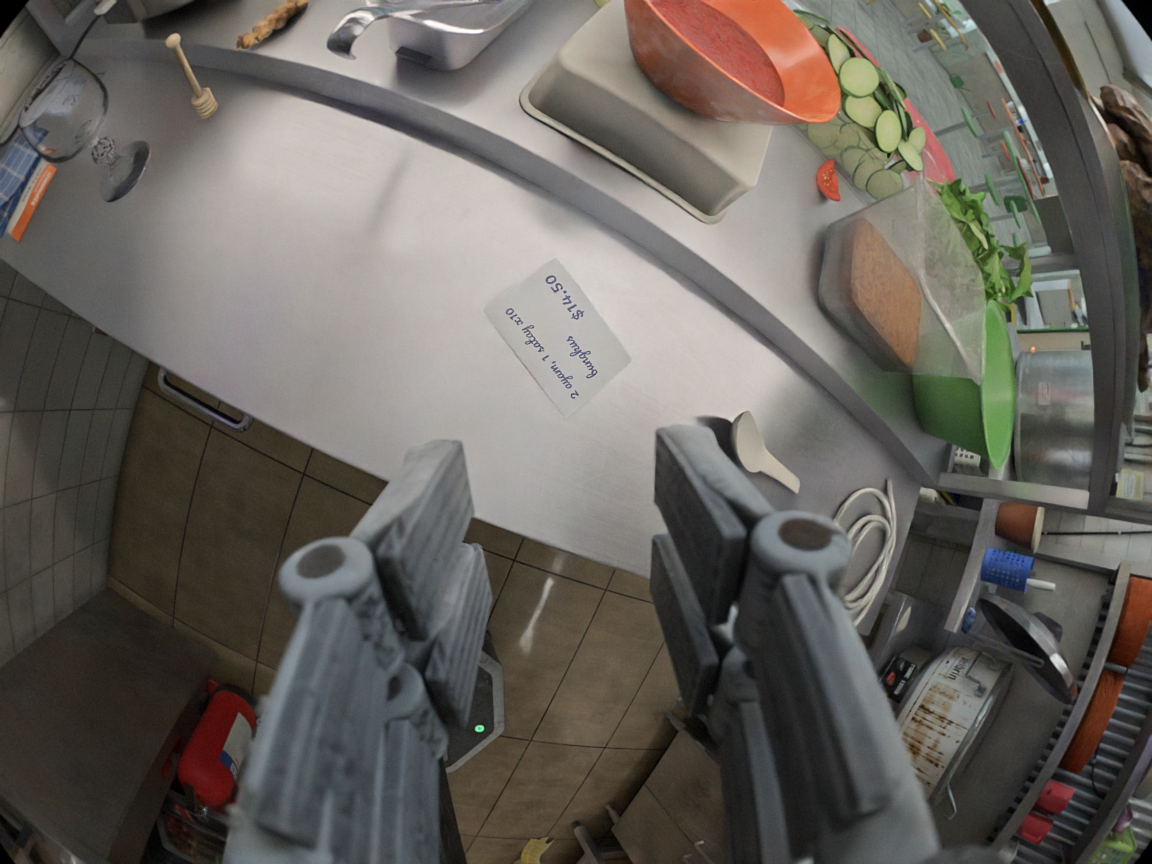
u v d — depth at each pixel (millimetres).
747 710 60
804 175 371
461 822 1133
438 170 286
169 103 176
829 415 448
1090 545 563
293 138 238
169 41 97
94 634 508
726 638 77
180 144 194
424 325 295
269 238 245
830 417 449
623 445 356
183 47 144
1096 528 556
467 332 307
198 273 225
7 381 235
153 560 769
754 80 219
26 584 309
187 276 221
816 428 440
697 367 377
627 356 351
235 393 247
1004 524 708
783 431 421
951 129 1990
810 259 374
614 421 352
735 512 69
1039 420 645
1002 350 405
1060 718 422
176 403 792
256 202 236
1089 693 308
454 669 77
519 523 330
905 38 2292
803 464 436
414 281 290
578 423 341
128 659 552
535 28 259
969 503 1057
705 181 282
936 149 574
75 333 411
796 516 61
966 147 2625
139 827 234
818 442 443
